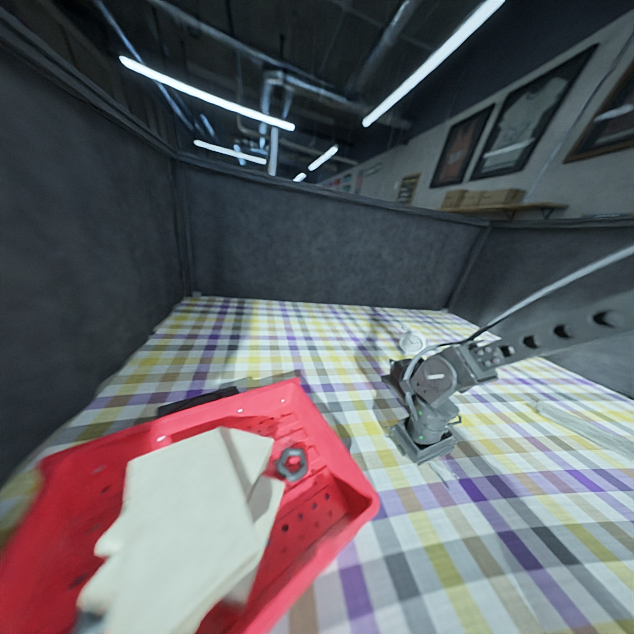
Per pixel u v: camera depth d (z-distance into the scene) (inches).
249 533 9.87
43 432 16.00
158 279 30.30
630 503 19.57
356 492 13.38
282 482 14.37
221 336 30.82
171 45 202.38
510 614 12.64
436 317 53.73
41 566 10.63
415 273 52.17
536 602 13.27
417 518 14.94
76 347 17.13
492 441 21.81
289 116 254.86
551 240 41.26
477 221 48.72
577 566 15.09
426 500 15.98
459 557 13.83
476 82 127.11
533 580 13.94
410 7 98.02
